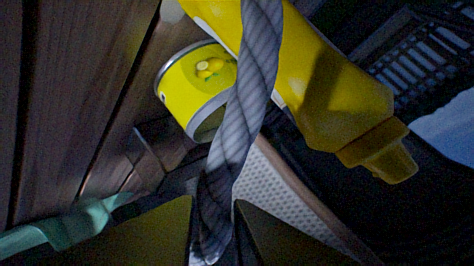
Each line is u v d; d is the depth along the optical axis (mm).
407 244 1587
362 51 3010
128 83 262
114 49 212
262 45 75
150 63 249
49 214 417
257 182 812
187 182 1019
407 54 3761
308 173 1955
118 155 375
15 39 164
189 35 246
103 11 179
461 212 1508
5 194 302
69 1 162
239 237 88
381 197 1731
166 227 71
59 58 191
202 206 90
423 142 1539
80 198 431
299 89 137
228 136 80
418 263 1359
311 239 74
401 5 2062
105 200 485
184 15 222
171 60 257
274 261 60
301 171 1924
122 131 326
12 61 174
